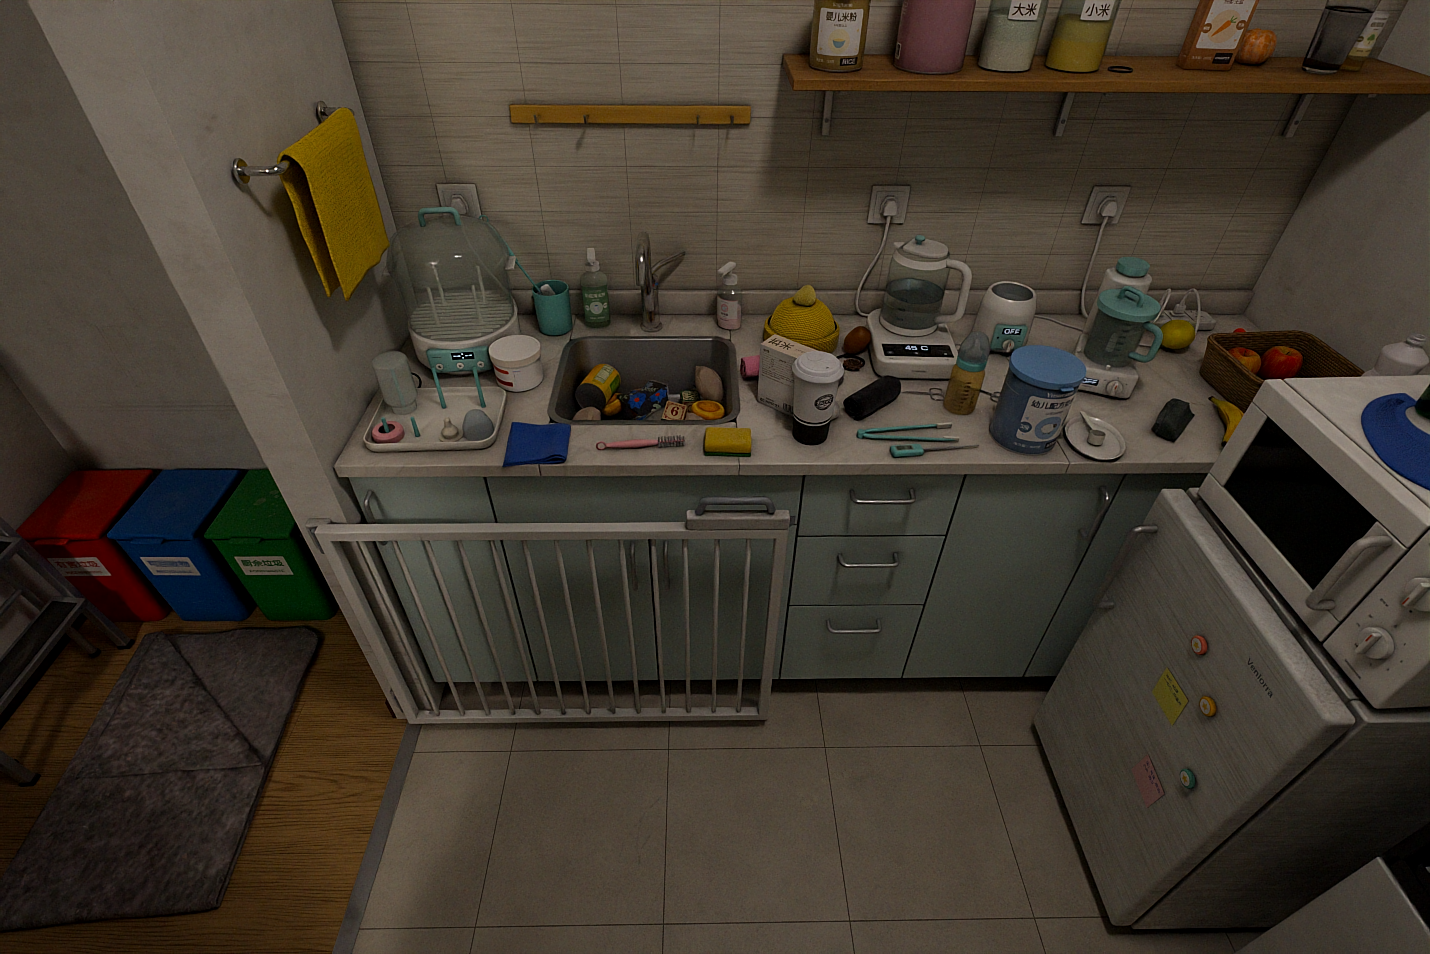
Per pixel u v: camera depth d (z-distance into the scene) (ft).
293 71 4.125
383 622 5.420
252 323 3.779
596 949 5.000
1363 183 4.980
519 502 4.821
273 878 5.321
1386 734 3.328
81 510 6.438
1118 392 5.039
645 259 4.753
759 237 5.615
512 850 5.483
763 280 5.851
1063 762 5.621
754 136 5.131
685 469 4.571
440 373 5.288
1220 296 5.949
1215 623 3.960
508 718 6.063
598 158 5.211
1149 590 4.539
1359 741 3.366
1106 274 5.136
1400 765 3.526
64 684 6.516
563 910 5.180
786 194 5.402
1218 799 3.944
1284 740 3.497
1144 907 4.744
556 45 4.742
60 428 6.694
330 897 5.230
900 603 5.584
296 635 6.849
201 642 6.772
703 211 5.475
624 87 4.912
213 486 6.690
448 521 4.925
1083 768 5.329
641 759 6.035
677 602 5.530
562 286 5.665
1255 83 4.336
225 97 3.528
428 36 4.696
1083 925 5.138
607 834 5.578
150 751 5.908
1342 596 3.384
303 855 5.443
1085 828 5.305
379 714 6.322
